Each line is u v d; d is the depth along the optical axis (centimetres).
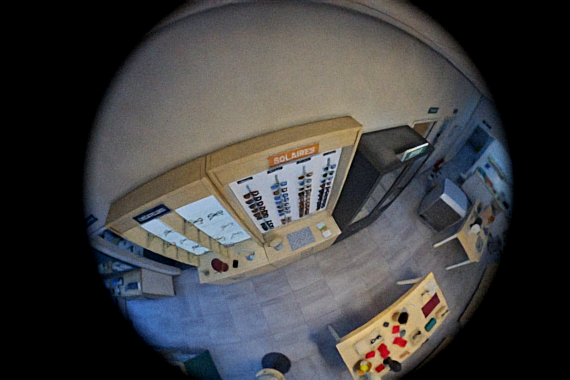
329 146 92.7
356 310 183.3
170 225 79.2
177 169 69.2
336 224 189.7
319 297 201.9
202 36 31.8
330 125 86.9
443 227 223.1
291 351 146.5
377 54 62.2
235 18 31.4
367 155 99.7
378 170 91.2
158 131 51.3
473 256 130.8
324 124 87.5
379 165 93.9
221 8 25.5
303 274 225.9
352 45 55.5
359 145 106.3
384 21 42.1
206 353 122.1
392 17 31.9
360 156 103.8
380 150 103.4
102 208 51.0
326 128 84.8
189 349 122.9
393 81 82.2
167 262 203.0
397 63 69.6
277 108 74.2
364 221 201.5
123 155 45.5
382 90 86.9
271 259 165.2
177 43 28.6
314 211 195.9
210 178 72.7
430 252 223.0
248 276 194.4
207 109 58.0
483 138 391.4
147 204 56.5
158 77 34.3
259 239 163.0
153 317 141.7
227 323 169.7
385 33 50.1
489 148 197.2
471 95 138.5
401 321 99.1
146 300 159.5
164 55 29.2
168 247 111.8
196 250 153.0
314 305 194.3
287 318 182.0
